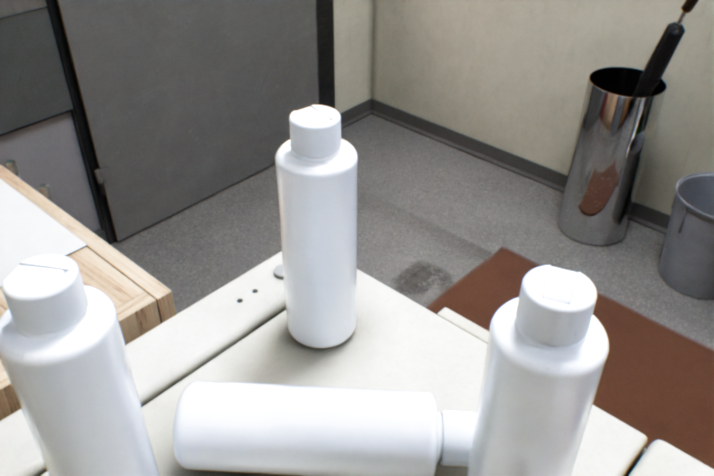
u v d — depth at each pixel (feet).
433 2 7.772
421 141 8.587
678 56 6.246
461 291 6.314
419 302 6.220
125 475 1.134
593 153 6.386
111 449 1.085
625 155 6.285
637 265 6.659
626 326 5.963
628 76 6.504
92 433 1.046
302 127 1.312
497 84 7.674
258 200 7.519
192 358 1.584
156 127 6.656
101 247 2.515
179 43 6.466
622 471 1.367
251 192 7.645
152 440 1.415
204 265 6.623
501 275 6.499
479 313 6.082
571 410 0.976
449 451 1.274
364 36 8.493
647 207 7.096
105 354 1.001
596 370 0.948
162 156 6.847
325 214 1.385
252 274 1.821
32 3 5.407
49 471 1.114
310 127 1.309
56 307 0.941
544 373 0.934
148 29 6.170
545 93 7.319
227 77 7.051
